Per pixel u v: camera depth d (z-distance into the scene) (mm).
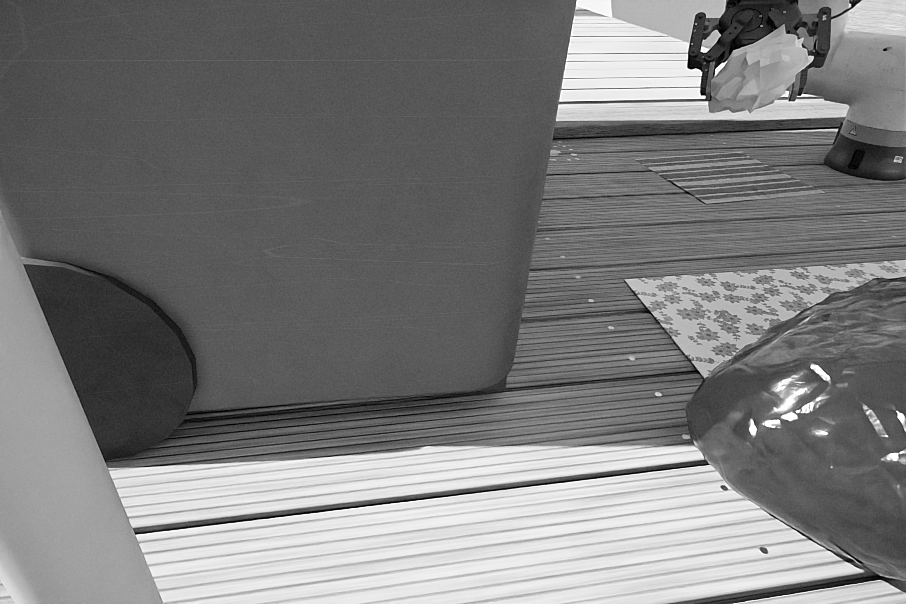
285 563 447
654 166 1233
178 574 438
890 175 1185
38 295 435
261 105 387
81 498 179
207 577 436
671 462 543
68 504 175
